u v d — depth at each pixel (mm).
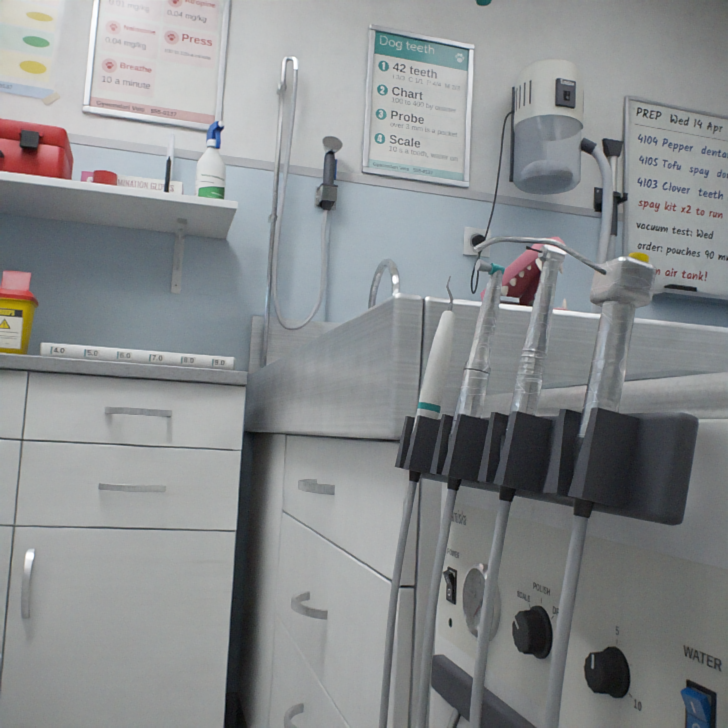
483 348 579
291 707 1165
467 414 569
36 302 1707
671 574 404
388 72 2229
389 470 850
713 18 2572
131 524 1570
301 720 1190
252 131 2110
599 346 407
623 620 441
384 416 791
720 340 890
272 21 2152
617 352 402
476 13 2329
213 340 2029
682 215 2450
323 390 1091
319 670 1099
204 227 1949
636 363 856
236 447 1640
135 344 1974
